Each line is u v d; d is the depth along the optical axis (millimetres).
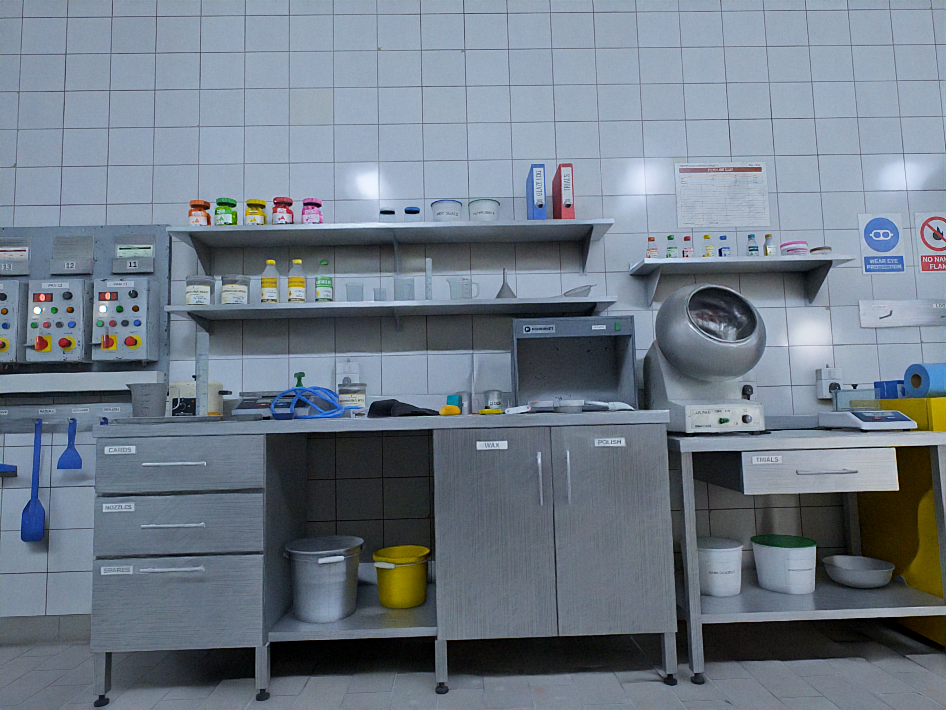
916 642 2302
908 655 2186
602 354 2577
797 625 2510
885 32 2844
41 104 2721
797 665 2127
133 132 2718
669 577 2012
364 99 2757
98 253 2635
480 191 2730
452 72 2778
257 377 2632
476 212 2541
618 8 2825
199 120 2732
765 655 2219
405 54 2781
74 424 2534
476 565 2001
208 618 1967
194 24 2771
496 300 2432
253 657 2322
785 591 2225
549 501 2025
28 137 2705
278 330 2652
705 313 2452
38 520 2488
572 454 2041
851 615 2038
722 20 2833
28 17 2757
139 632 1958
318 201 2560
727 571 2207
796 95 2806
